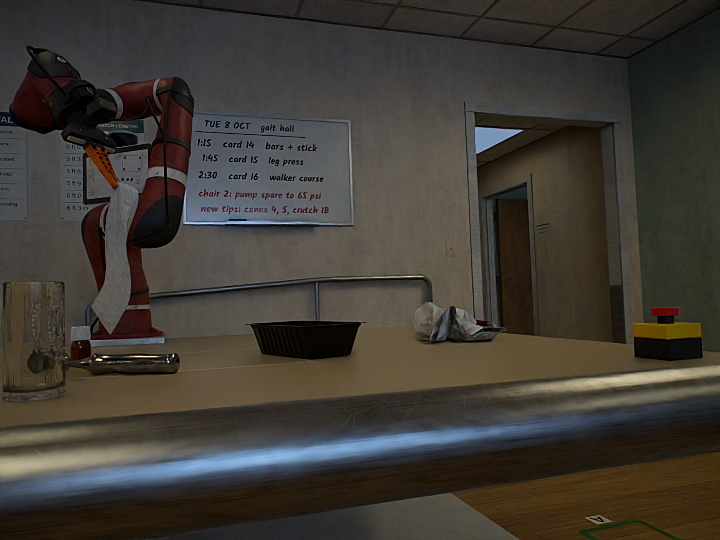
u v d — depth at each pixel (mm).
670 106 4137
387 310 3774
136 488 159
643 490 2394
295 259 3605
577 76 4364
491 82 4126
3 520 149
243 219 3449
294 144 3636
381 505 1710
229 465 168
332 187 3696
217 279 3451
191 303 3396
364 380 743
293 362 981
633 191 4461
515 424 199
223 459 168
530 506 2259
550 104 4272
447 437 190
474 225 3996
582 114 4339
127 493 158
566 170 5264
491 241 6738
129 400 650
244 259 3508
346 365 913
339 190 3709
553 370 776
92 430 167
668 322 866
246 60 3587
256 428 176
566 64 4339
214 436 172
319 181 3672
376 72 3854
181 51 3468
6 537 150
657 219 4268
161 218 1460
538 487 2475
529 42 4175
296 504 176
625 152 4461
